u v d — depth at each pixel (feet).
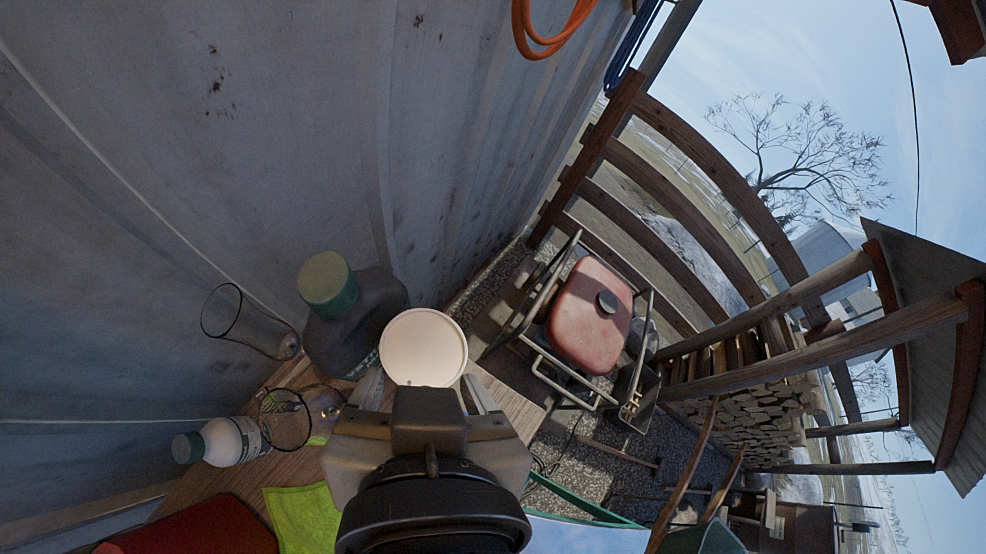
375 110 0.543
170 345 0.248
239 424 0.398
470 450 0.209
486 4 0.470
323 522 0.388
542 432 3.116
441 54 0.578
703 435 2.021
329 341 0.424
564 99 1.809
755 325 2.126
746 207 1.911
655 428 3.439
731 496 2.262
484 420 0.283
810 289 1.182
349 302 0.403
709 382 2.413
